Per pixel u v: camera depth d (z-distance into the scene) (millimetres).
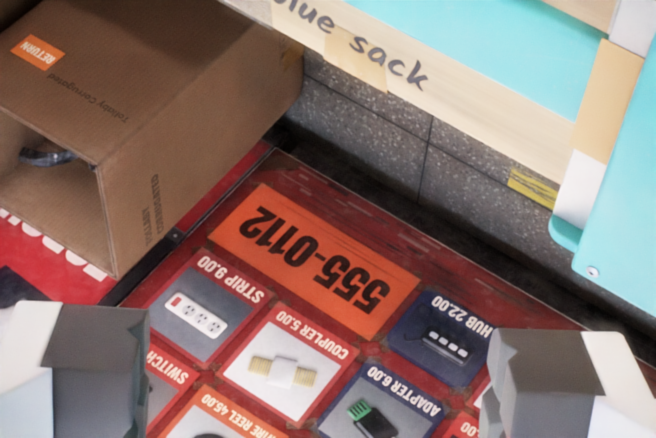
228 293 2075
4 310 2046
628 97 483
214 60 1920
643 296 519
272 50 2058
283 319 2052
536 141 675
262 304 2066
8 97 1855
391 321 2062
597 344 143
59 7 1979
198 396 1959
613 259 515
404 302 2086
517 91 521
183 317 2042
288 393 1971
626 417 129
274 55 2072
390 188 2272
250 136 2146
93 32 1947
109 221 1883
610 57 475
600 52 476
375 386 1987
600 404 132
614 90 484
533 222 2101
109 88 1872
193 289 2075
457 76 679
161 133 1885
